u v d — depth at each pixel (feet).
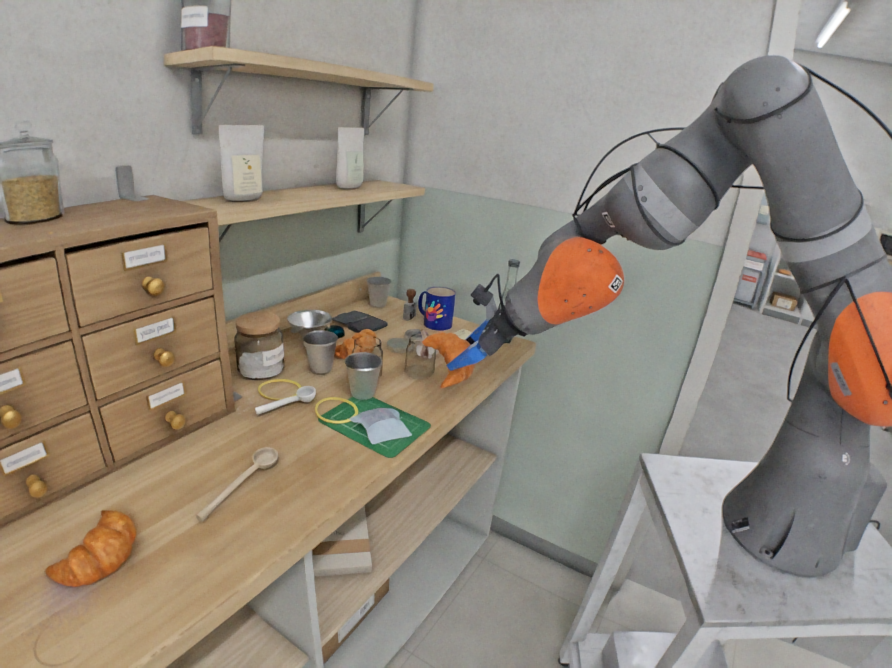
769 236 15.228
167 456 2.411
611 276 2.422
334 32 3.583
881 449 7.717
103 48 2.223
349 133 3.685
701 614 1.991
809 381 2.301
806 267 1.945
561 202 4.151
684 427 4.071
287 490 2.308
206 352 2.571
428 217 4.940
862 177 13.001
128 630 1.479
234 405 2.857
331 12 3.486
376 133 4.394
